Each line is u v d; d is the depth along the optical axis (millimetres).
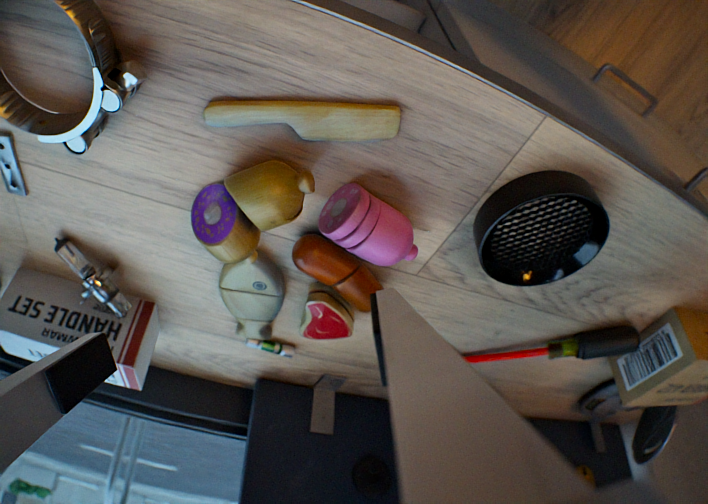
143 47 199
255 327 386
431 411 56
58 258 340
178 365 498
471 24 390
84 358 115
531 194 248
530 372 493
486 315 390
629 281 348
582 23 731
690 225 289
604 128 342
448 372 67
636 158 266
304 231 307
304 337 388
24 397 88
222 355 468
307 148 252
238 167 263
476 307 379
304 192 252
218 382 528
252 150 253
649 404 425
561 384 528
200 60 207
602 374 509
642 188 264
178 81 216
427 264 333
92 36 172
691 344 347
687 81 791
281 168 240
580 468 583
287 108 224
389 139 246
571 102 346
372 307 111
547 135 237
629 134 393
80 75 208
